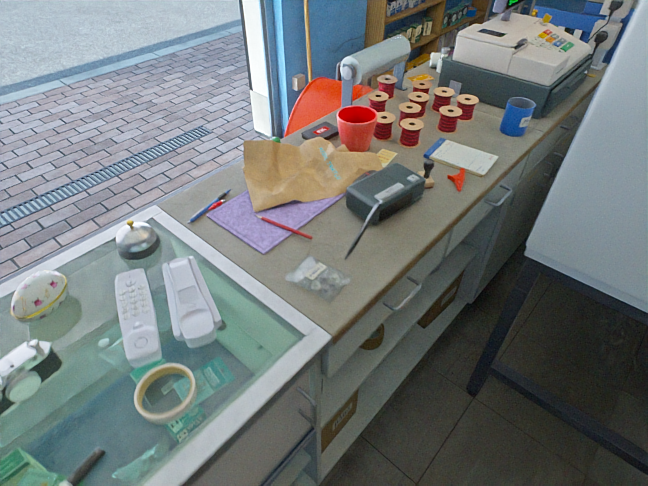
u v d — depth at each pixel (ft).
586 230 3.229
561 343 5.933
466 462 4.802
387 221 3.148
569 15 7.805
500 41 4.166
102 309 6.316
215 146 9.666
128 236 2.784
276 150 3.542
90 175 8.779
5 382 2.025
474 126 4.188
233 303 3.172
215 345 3.971
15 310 2.352
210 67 12.935
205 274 3.254
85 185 8.558
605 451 4.912
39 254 7.146
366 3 9.215
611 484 4.668
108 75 12.425
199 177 8.787
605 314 6.303
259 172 3.471
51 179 8.689
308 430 3.394
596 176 2.982
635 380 5.546
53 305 2.453
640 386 5.487
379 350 4.279
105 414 3.501
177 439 3.291
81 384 5.460
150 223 3.185
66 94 11.491
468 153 3.767
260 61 8.664
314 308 2.561
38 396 5.347
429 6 10.218
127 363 5.673
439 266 4.993
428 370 5.616
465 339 5.965
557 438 5.003
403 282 3.145
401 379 5.132
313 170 3.588
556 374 5.592
